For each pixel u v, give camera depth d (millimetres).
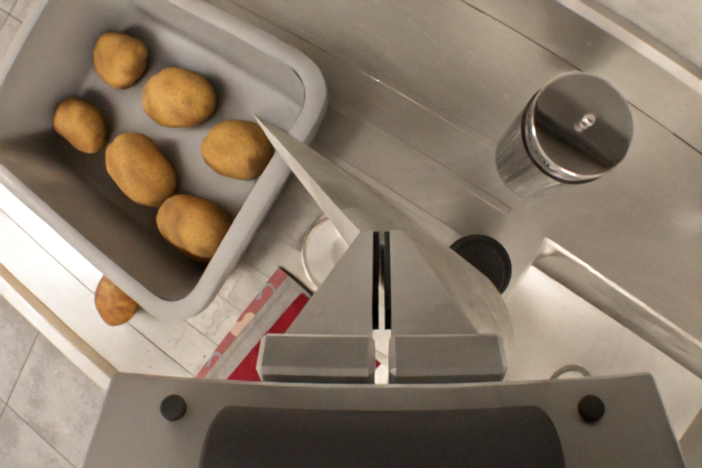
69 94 574
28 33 474
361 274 138
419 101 531
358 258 144
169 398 96
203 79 531
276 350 114
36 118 546
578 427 90
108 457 88
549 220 512
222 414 86
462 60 527
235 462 76
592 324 784
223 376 538
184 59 569
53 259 592
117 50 522
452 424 82
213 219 506
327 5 549
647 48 396
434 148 530
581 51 470
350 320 125
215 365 539
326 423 84
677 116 456
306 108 426
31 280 599
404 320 124
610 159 331
